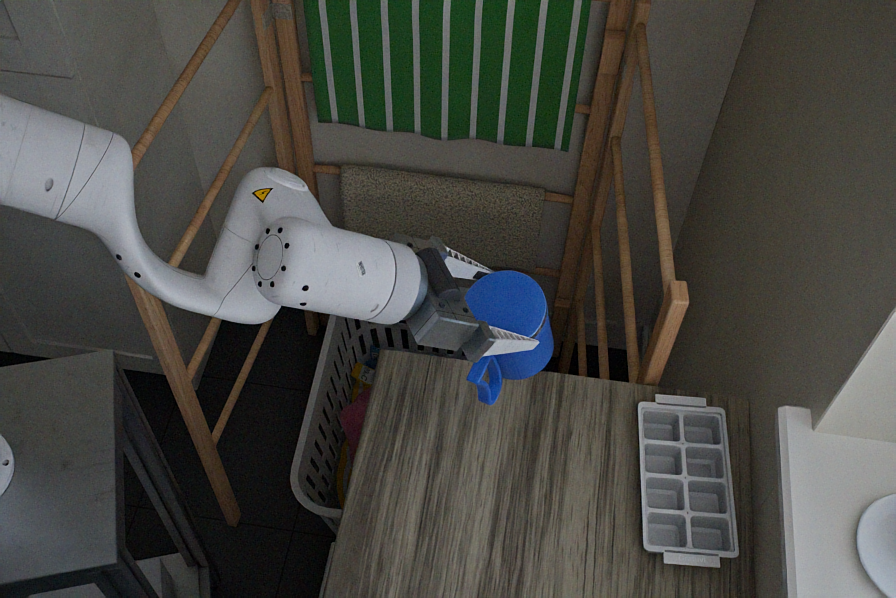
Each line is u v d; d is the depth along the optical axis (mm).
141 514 2073
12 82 1494
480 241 1992
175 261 1476
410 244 911
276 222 797
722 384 1412
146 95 1747
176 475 2129
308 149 1877
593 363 2323
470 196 1898
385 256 832
